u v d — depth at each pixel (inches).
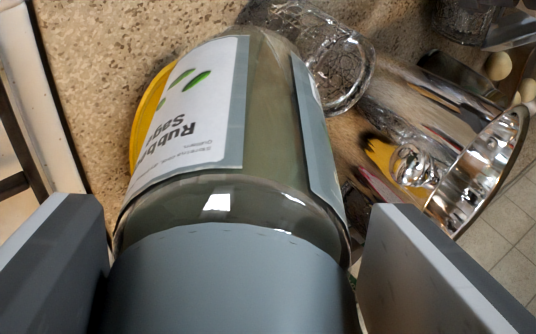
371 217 3.06
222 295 2.12
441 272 2.02
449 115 14.99
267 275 2.27
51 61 12.05
